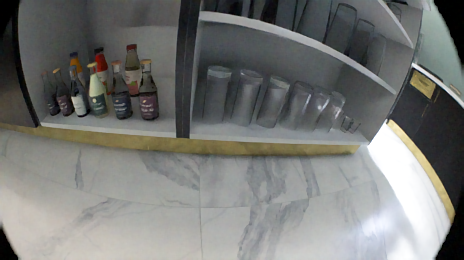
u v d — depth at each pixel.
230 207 0.367
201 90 0.599
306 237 0.311
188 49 0.261
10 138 0.235
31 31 0.127
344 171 0.529
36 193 0.196
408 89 0.895
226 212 0.354
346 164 0.567
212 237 0.298
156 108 0.390
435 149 0.524
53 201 0.218
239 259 0.263
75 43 0.391
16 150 0.229
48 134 0.354
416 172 0.601
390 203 0.388
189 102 0.333
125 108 0.364
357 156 0.631
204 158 0.485
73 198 0.259
